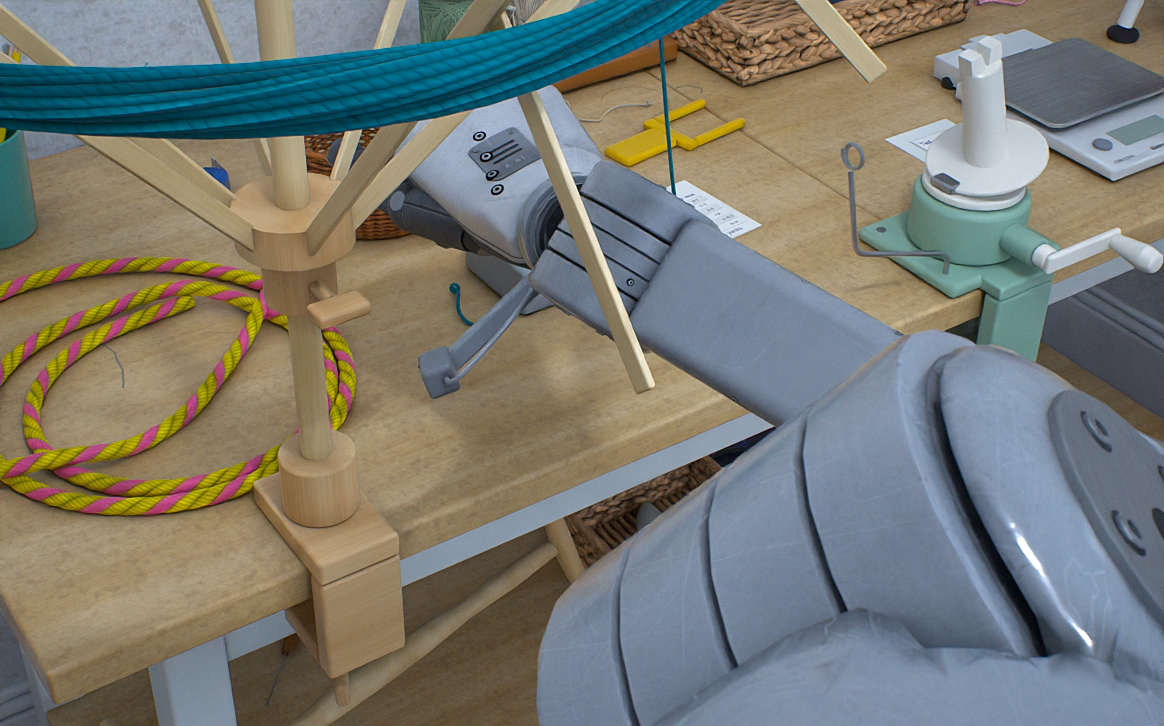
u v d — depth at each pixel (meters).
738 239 1.351
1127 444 0.316
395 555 1.035
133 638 0.974
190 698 1.132
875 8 1.624
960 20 1.707
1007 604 0.265
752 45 1.551
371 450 1.120
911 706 0.243
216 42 0.954
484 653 1.754
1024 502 0.273
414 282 1.291
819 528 0.284
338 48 1.604
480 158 0.992
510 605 1.813
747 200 1.403
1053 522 0.272
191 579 1.014
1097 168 1.438
